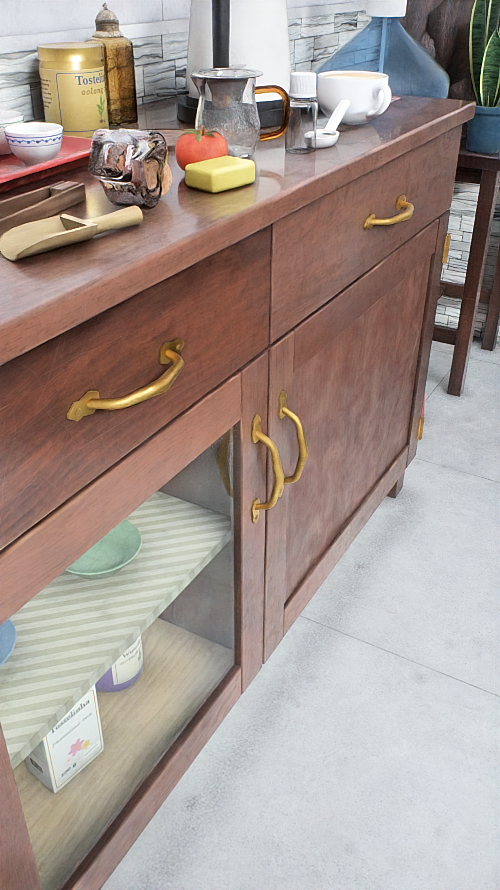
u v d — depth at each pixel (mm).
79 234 625
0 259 611
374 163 981
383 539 1578
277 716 1209
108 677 1089
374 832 1049
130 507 724
